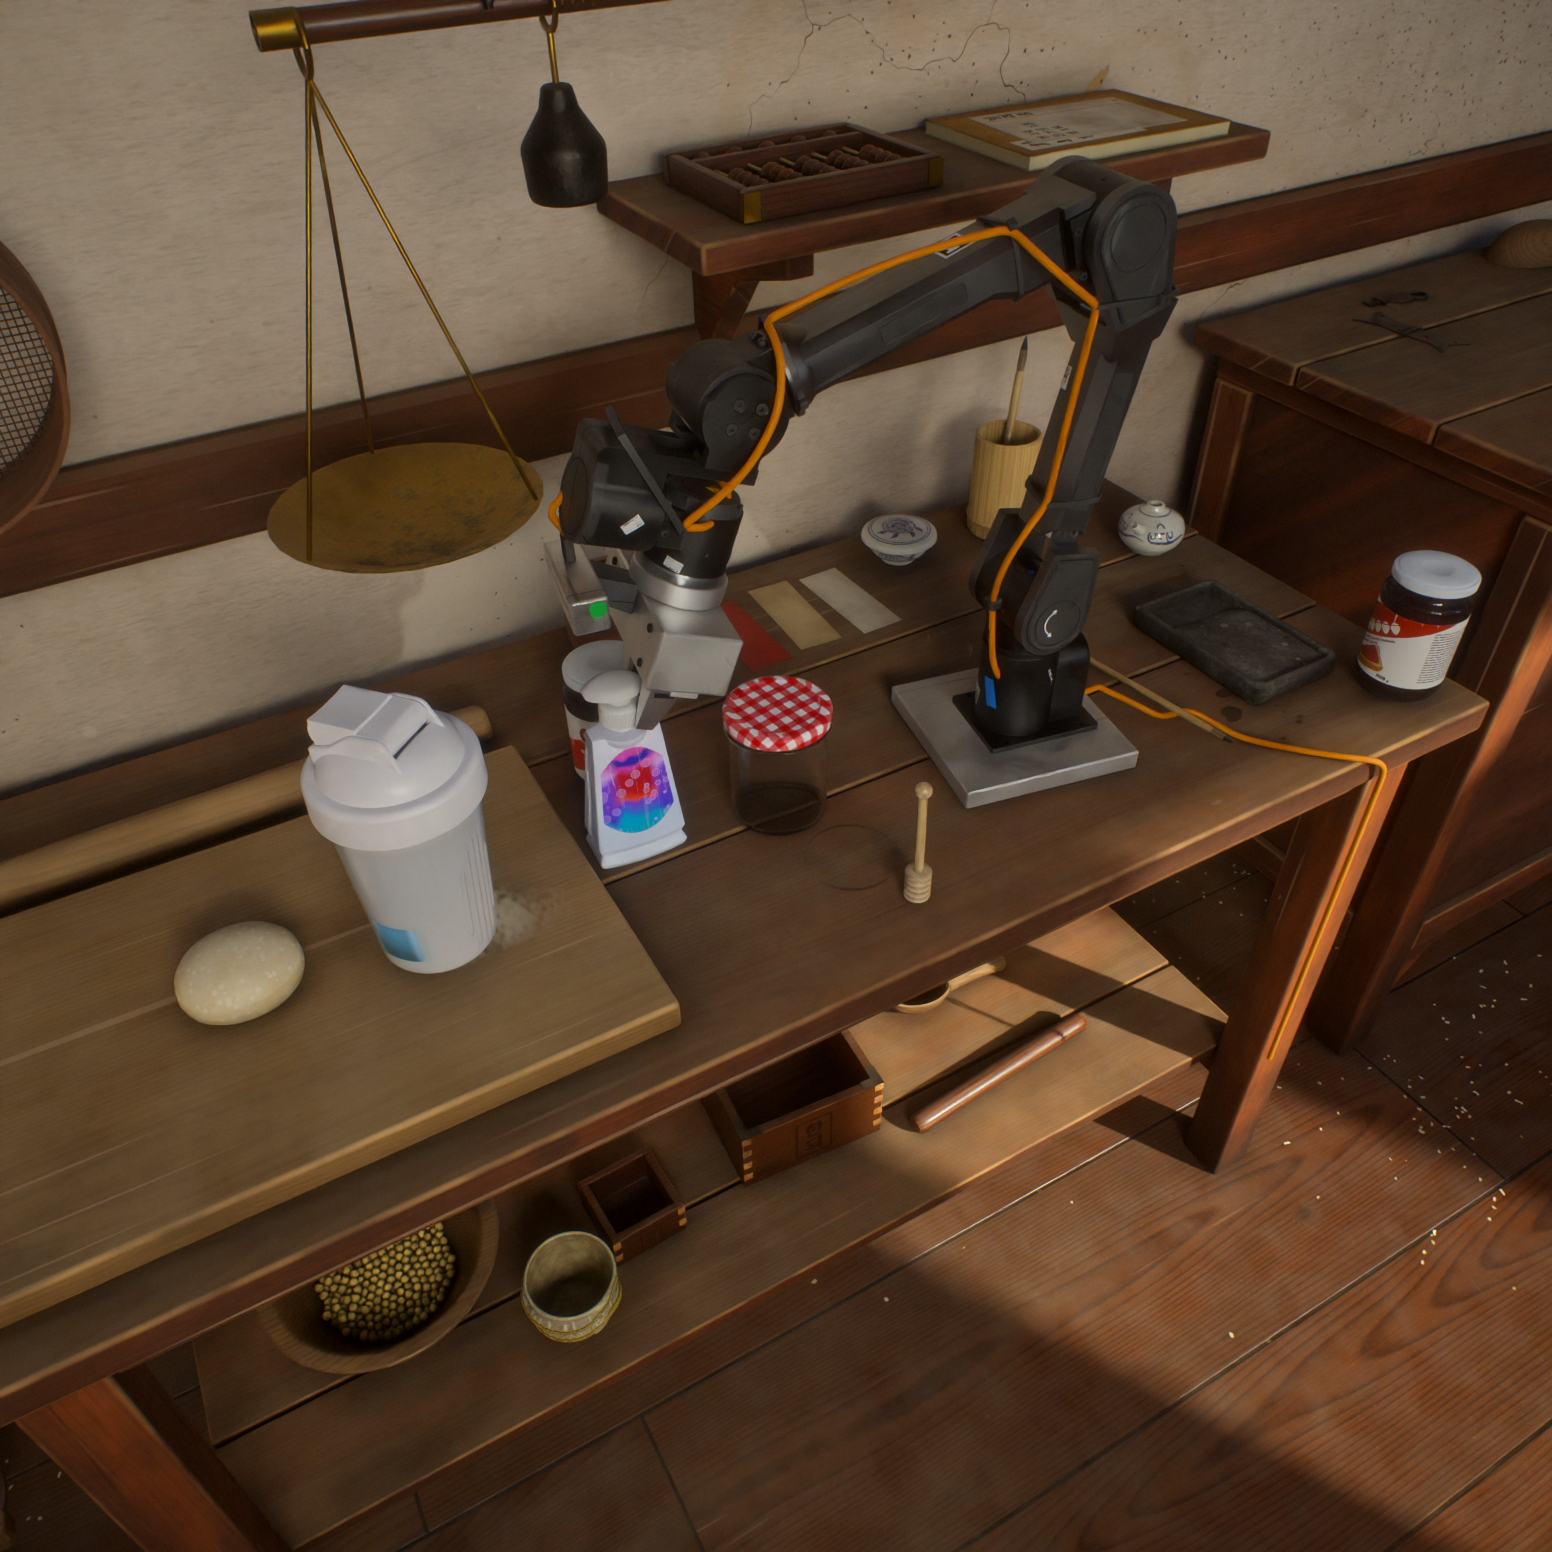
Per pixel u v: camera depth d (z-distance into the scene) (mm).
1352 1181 1528
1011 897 914
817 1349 1391
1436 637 1024
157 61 848
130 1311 691
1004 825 975
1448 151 1520
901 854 954
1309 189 1432
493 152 986
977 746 1024
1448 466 1243
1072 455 881
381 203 967
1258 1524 1240
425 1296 1217
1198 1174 1543
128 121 859
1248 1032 1384
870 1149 1362
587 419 767
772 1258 1268
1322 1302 1413
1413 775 1421
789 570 1289
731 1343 1399
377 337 1023
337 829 722
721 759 1051
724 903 920
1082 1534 1239
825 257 1184
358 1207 736
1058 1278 1445
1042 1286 1438
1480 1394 1329
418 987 820
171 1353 1412
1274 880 1666
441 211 992
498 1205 1325
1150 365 1479
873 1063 1451
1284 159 1397
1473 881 1572
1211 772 1016
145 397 964
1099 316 831
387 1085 760
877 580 1267
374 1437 1145
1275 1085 1640
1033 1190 1534
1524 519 1192
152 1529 850
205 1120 745
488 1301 1243
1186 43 1245
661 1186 1294
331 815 718
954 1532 1244
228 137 893
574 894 882
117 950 855
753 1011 840
